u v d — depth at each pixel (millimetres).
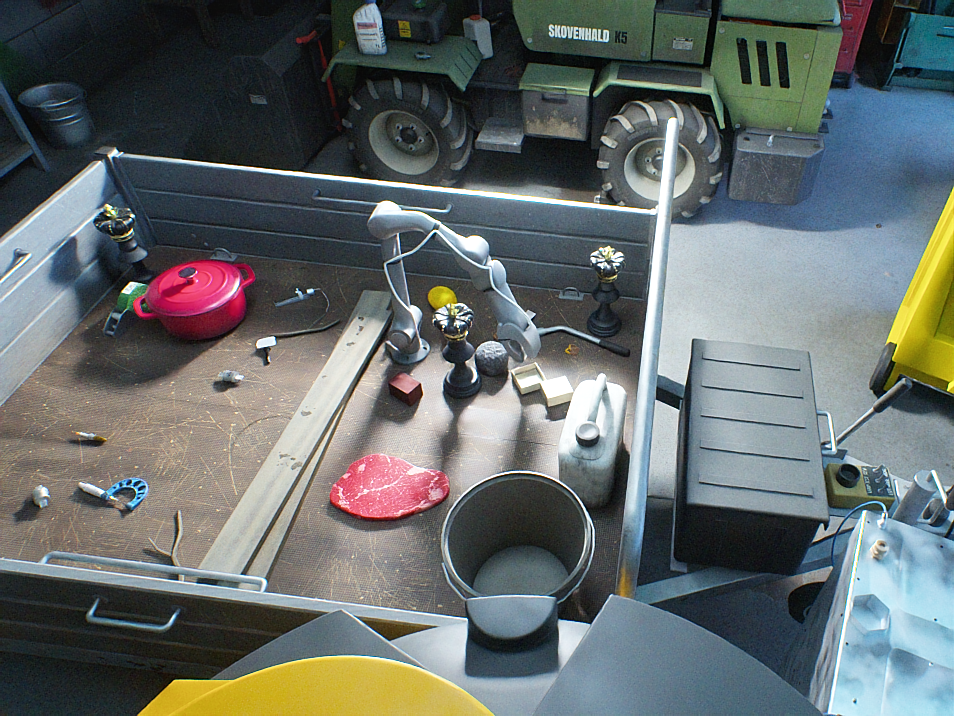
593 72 3204
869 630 1232
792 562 1652
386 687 735
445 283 2276
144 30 4569
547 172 3806
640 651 848
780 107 3241
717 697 814
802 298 3184
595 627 866
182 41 4690
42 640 1412
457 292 2249
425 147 3475
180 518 1632
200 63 4480
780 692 821
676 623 875
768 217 3622
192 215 2230
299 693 727
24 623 1362
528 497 1536
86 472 1712
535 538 1619
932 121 4480
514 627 895
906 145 4240
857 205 3748
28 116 3809
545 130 3239
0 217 3271
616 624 870
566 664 833
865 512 1424
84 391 1886
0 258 1795
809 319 3086
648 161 3367
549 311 2210
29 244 1874
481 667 871
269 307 2152
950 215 2527
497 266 1804
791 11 3006
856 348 2974
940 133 4372
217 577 1254
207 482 1711
